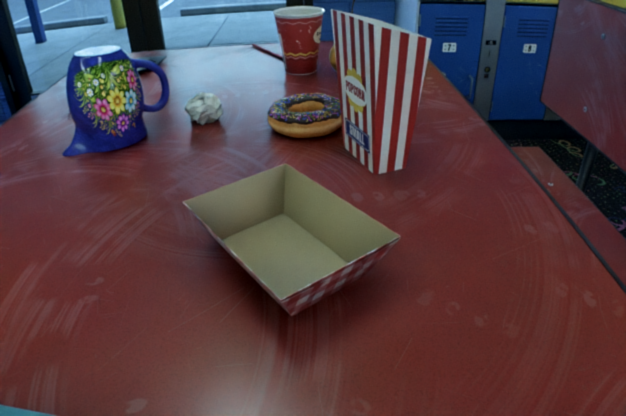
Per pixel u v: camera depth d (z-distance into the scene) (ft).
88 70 1.739
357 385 0.941
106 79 1.765
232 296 1.173
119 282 1.223
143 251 1.336
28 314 1.121
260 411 0.894
